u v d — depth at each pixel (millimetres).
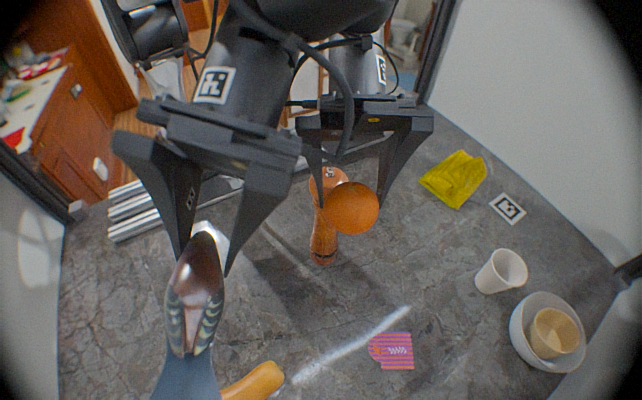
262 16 127
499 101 668
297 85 1974
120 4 228
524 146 652
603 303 455
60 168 1018
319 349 429
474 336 435
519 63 569
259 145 114
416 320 458
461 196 606
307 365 413
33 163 835
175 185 136
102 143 1610
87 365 389
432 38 745
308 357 421
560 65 482
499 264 475
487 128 741
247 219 145
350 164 709
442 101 857
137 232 560
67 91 1254
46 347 375
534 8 473
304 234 572
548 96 539
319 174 248
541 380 378
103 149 1600
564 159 561
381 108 189
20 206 435
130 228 541
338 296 488
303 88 2021
